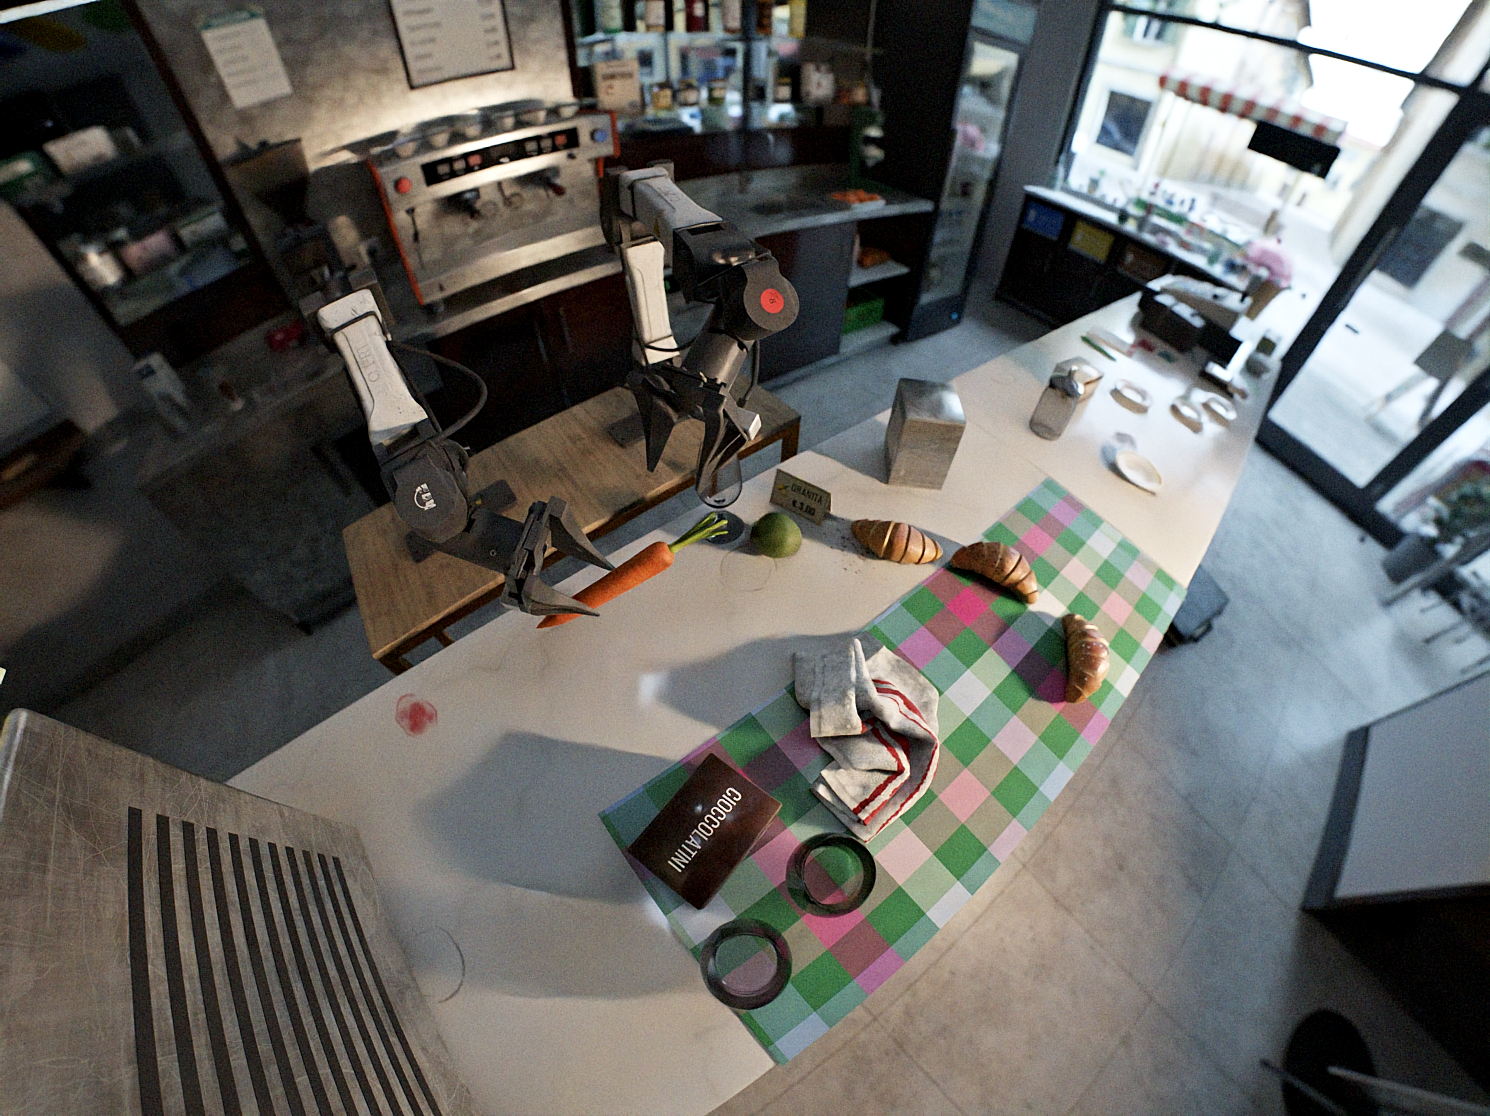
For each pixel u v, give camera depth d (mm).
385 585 682
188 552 1431
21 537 908
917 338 2940
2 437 754
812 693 550
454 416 1491
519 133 1065
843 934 425
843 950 415
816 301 2192
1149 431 960
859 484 810
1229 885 1073
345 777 489
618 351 1750
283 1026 188
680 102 1547
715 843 432
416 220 1173
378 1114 197
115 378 950
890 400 2499
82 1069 87
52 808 134
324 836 361
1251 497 2203
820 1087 861
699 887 406
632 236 625
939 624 651
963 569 708
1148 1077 782
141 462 1138
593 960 402
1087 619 655
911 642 635
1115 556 729
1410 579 1763
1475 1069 556
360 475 1376
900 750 519
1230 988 885
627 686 593
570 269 1440
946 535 749
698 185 1958
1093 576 703
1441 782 798
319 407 1154
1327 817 1145
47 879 116
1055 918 1095
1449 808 729
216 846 230
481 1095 303
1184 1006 881
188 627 1545
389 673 1516
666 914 435
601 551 1869
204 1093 122
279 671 1473
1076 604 671
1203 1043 808
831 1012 376
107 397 957
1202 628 1677
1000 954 1050
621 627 642
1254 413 1077
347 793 477
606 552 1866
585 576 690
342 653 1546
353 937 308
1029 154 2814
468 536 447
